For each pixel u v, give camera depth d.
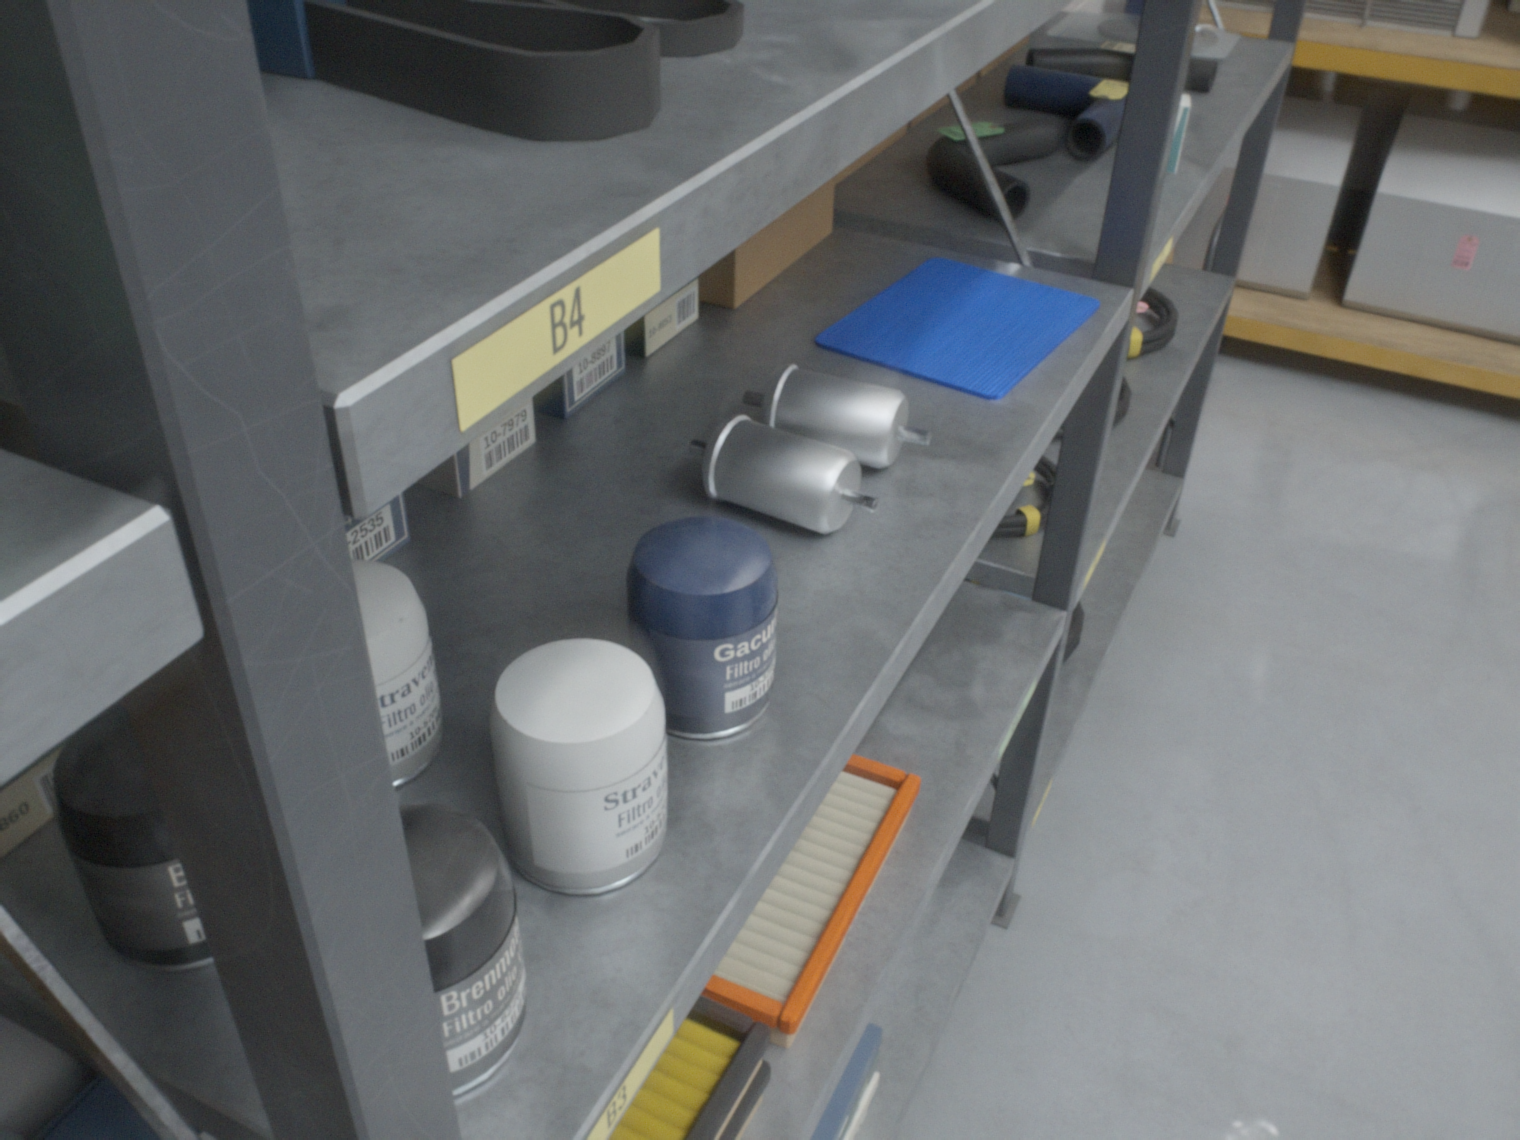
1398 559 2.349
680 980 0.555
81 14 0.184
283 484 0.248
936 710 1.236
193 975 0.549
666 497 0.859
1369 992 1.591
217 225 0.216
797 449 0.806
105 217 0.199
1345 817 1.828
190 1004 0.537
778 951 0.970
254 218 0.223
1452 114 2.736
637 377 0.994
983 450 0.920
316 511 0.259
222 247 0.219
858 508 0.855
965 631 1.335
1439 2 2.515
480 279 0.305
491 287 0.301
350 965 0.317
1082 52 1.677
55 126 0.194
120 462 0.232
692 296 1.059
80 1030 0.450
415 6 0.429
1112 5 2.777
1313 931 1.664
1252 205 2.036
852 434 0.864
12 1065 0.828
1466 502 2.513
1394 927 1.673
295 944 0.303
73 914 0.572
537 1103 0.506
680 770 0.655
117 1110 0.825
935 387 0.994
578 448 0.906
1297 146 2.782
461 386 0.290
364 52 0.411
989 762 1.182
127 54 0.192
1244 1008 1.567
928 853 1.091
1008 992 1.577
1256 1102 1.467
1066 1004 1.565
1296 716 1.997
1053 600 1.374
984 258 1.202
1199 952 1.633
